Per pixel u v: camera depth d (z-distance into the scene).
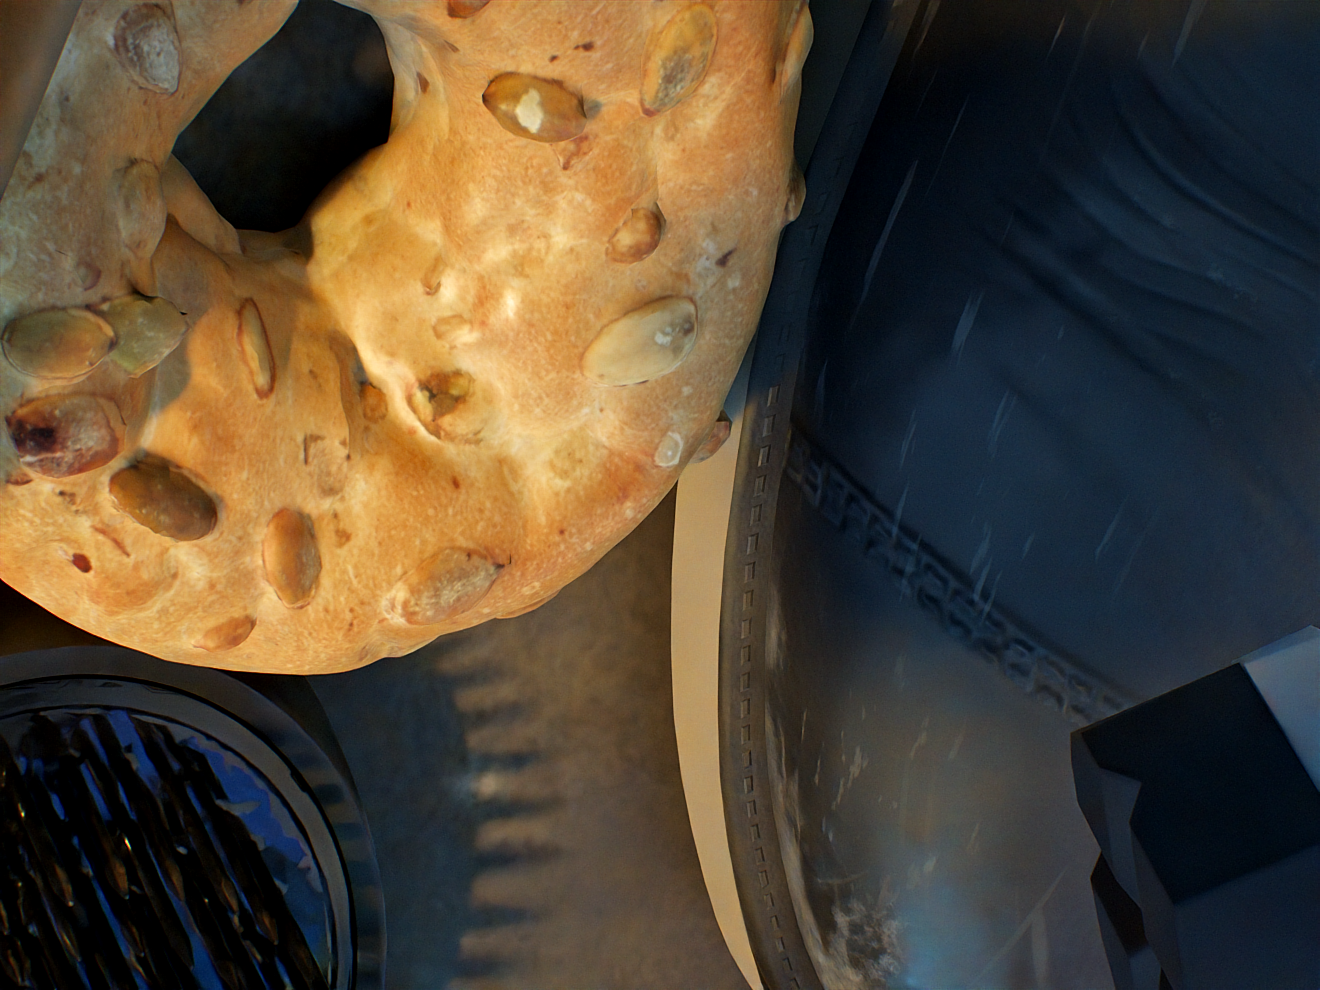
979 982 0.311
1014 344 0.285
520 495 0.276
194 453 0.261
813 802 0.309
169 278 0.259
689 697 0.316
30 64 0.181
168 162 0.264
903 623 0.296
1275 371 0.282
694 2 0.260
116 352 0.249
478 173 0.267
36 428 0.247
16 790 0.275
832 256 0.296
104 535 0.258
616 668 0.323
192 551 0.263
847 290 0.294
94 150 0.242
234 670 0.279
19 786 0.275
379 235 0.272
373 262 0.272
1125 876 0.169
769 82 0.268
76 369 0.246
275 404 0.265
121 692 0.280
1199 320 0.281
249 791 0.291
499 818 0.324
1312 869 0.158
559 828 0.328
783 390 0.301
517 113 0.259
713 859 0.324
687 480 0.308
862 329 0.292
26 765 0.279
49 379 0.246
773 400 0.301
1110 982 0.313
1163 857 0.159
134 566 0.261
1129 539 0.288
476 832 0.323
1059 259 0.281
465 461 0.274
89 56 0.240
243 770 0.290
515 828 0.325
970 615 0.293
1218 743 0.165
